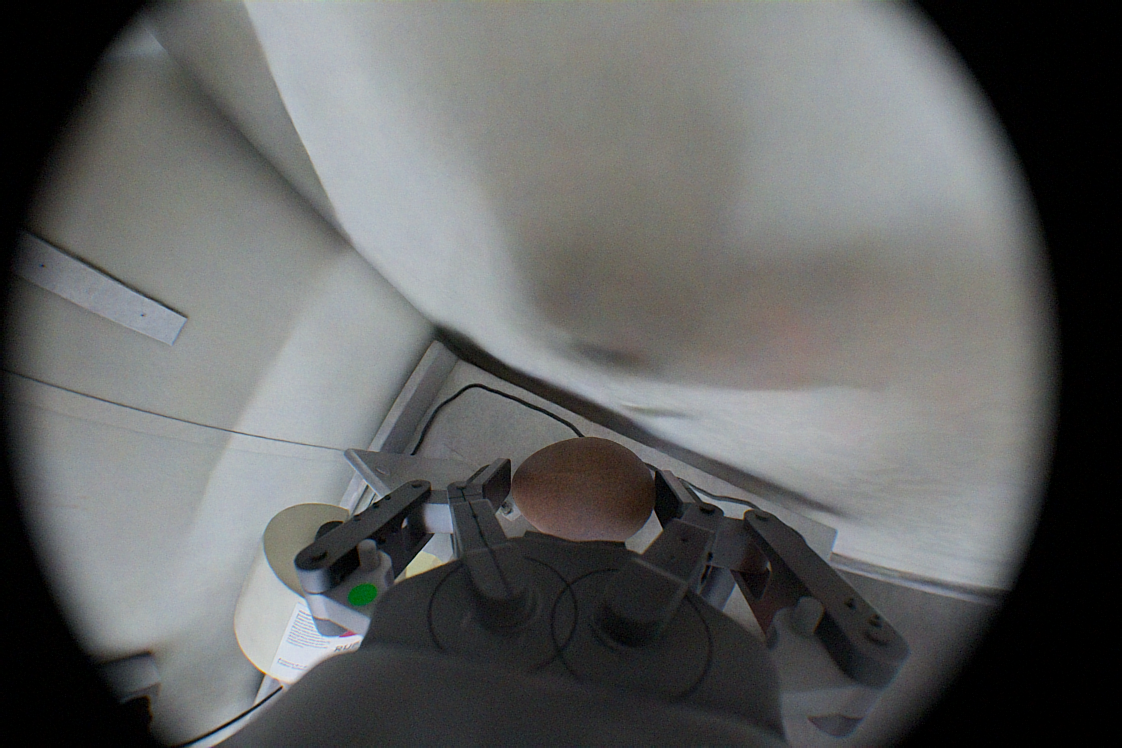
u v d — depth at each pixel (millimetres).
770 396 123
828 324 66
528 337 253
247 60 57
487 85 57
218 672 168
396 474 187
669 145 53
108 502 86
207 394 168
